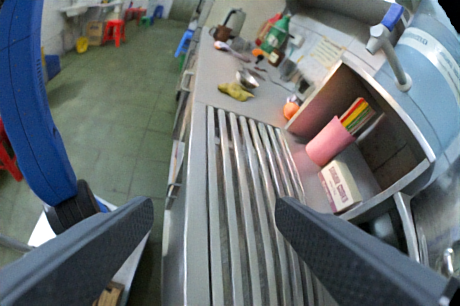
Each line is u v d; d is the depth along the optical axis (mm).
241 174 275
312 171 367
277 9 910
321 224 61
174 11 4265
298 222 79
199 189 228
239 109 392
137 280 706
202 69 459
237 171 281
